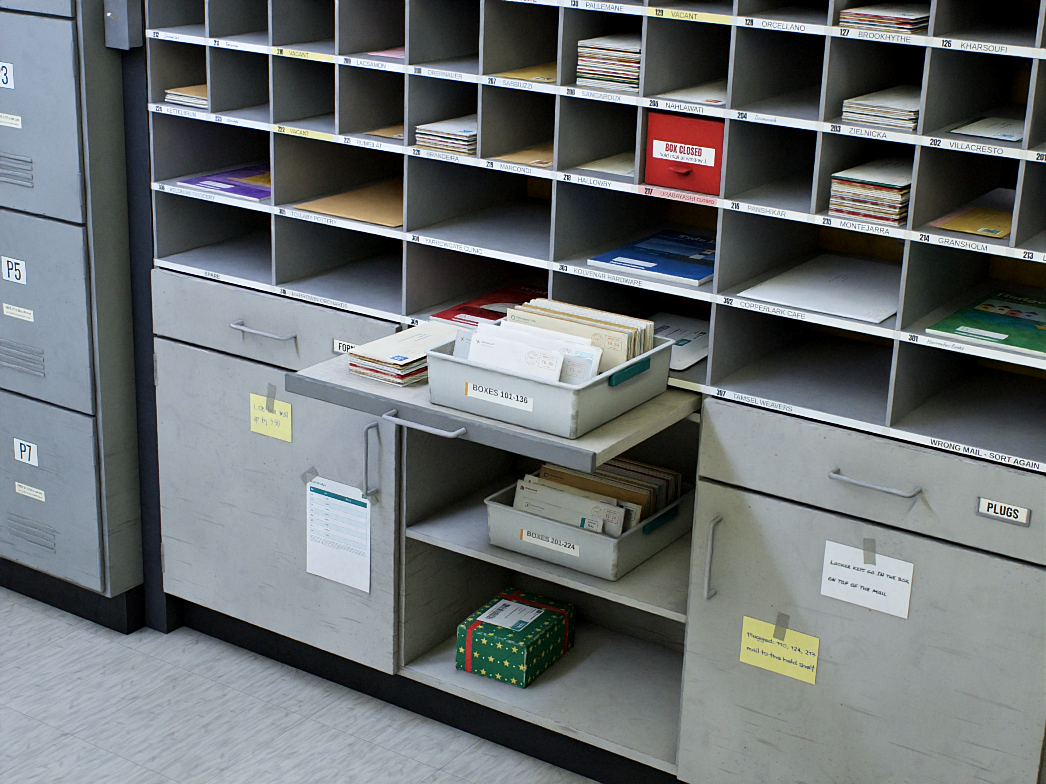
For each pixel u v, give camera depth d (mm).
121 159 3235
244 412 3223
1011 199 2637
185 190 3179
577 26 2683
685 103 2562
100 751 3099
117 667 3395
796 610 2666
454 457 3186
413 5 2806
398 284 3156
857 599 2600
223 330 3197
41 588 3641
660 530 3016
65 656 3431
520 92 2856
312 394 2688
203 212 3351
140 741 3136
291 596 3281
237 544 3327
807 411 2582
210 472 3317
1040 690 2474
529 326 2620
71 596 3592
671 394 2689
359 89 2970
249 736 3166
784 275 2718
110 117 3190
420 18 2829
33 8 3126
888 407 2510
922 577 2531
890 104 2429
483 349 2574
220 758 3091
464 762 3106
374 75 2997
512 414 2527
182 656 3447
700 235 2929
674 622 3270
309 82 3082
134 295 3326
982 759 2554
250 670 3402
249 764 3075
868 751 2660
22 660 3409
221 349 3212
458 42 2933
